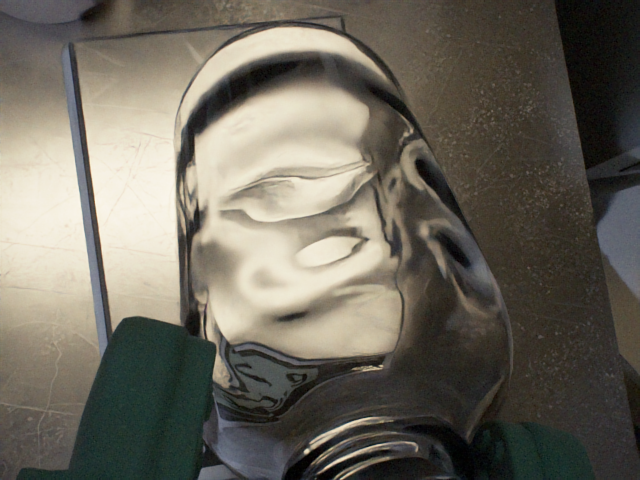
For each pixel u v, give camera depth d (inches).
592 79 22.59
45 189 17.62
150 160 16.58
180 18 18.45
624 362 27.40
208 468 16.56
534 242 19.09
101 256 16.25
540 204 19.21
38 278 17.41
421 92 19.08
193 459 3.41
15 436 17.00
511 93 19.40
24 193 17.55
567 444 4.14
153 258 16.38
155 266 16.37
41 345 17.27
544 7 19.76
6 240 17.39
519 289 18.91
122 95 16.64
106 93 16.60
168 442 3.44
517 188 19.17
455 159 19.03
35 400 17.13
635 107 20.93
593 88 22.60
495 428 4.24
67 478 3.12
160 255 16.41
